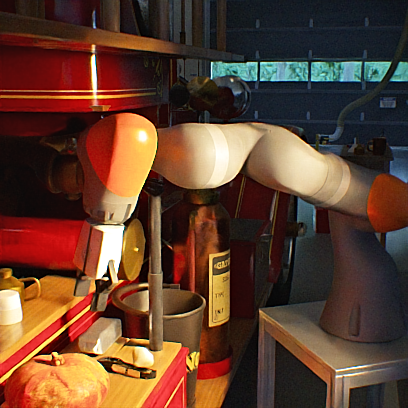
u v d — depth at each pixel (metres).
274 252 3.116
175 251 1.990
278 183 1.420
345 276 1.767
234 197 3.371
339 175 1.560
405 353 1.666
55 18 1.546
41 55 1.570
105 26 1.244
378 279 1.737
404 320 1.810
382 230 1.721
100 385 1.177
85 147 1.220
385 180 1.655
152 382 1.334
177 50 1.560
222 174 1.337
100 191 1.215
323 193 1.534
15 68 1.591
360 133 13.376
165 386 1.362
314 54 13.316
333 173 1.526
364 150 5.324
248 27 13.511
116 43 1.179
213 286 1.975
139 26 1.791
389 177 1.677
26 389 1.127
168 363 1.433
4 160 1.921
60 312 1.549
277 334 1.876
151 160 1.231
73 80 1.573
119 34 1.192
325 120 13.489
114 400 1.260
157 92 1.973
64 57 1.561
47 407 1.116
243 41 13.586
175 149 1.315
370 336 1.731
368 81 13.163
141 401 1.261
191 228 1.905
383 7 12.842
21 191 2.085
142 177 1.233
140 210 2.121
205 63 13.910
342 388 1.591
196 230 1.936
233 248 2.475
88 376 1.168
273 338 1.978
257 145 1.443
